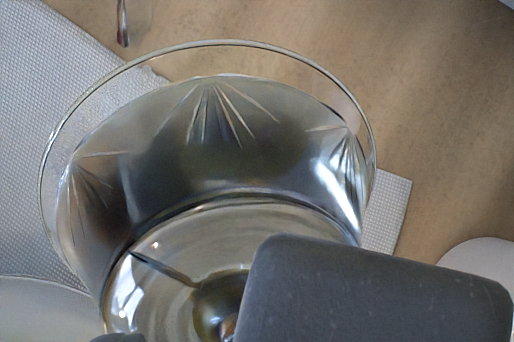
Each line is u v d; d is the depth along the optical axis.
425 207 0.594
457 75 0.601
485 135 0.604
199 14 0.567
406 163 0.592
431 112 0.596
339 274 0.118
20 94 0.544
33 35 0.546
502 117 0.606
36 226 0.544
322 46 0.582
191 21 0.566
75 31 0.551
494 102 0.606
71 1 0.551
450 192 0.598
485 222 0.602
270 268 0.118
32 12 0.546
